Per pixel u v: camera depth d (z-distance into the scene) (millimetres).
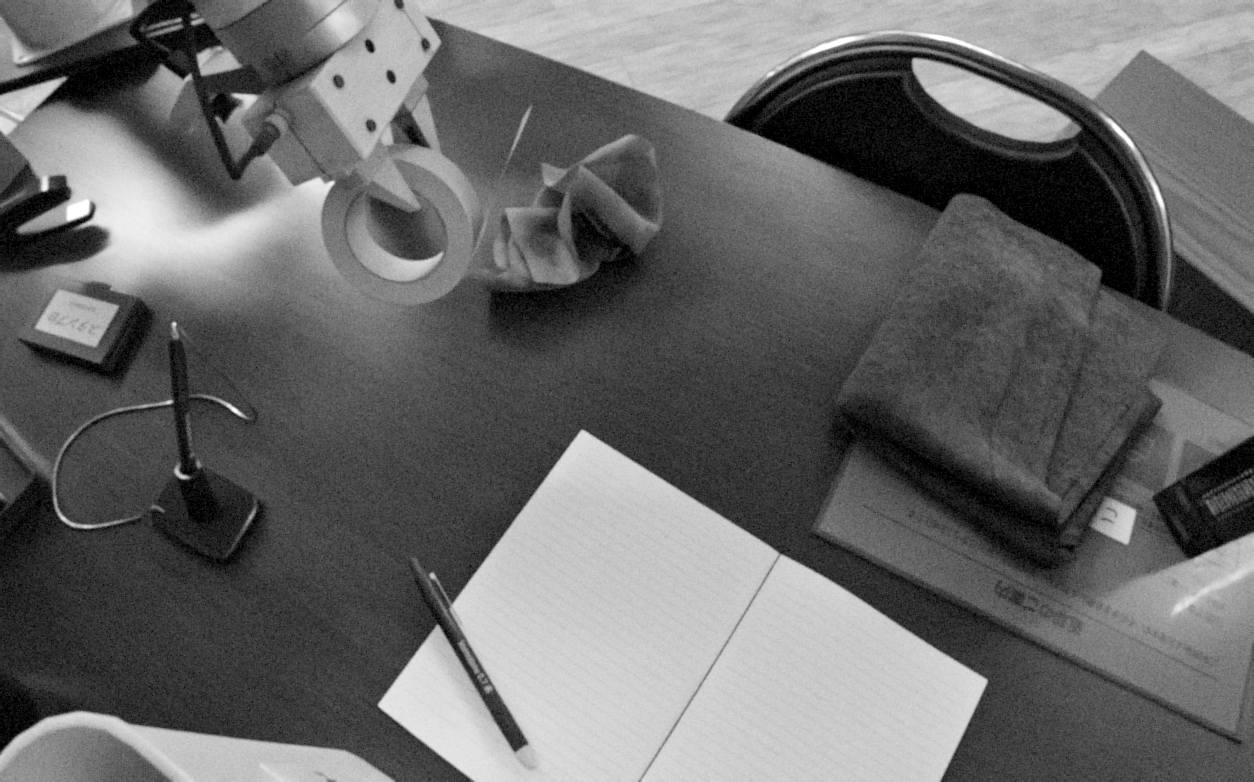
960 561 493
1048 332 540
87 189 647
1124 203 590
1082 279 579
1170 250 595
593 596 483
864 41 627
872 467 523
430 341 572
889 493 515
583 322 578
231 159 312
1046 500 464
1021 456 499
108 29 709
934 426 494
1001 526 485
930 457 494
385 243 612
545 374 559
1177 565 486
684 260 602
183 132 675
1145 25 1805
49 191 592
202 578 493
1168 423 534
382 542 505
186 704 456
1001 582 486
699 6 1801
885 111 637
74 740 241
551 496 512
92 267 608
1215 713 442
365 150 354
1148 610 474
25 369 565
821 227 616
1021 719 449
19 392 556
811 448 532
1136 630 468
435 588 477
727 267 599
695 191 632
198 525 497
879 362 518
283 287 595
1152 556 490
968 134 637
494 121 670
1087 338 541
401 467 529
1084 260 588
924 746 442
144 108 691
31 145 676
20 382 560
